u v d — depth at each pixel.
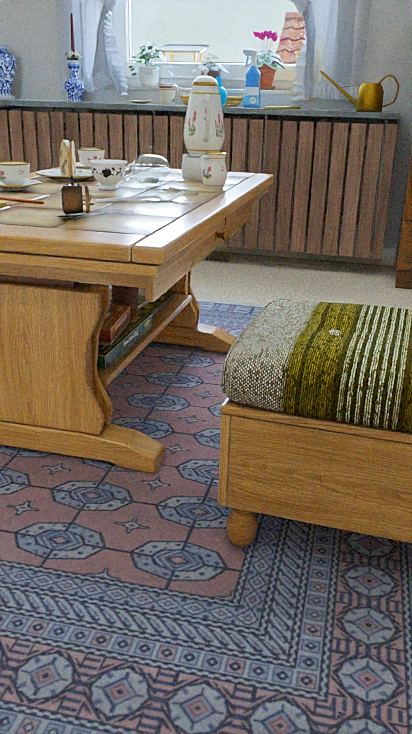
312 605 1.193
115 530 1.379
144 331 1.881
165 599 1.197
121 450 1.581
